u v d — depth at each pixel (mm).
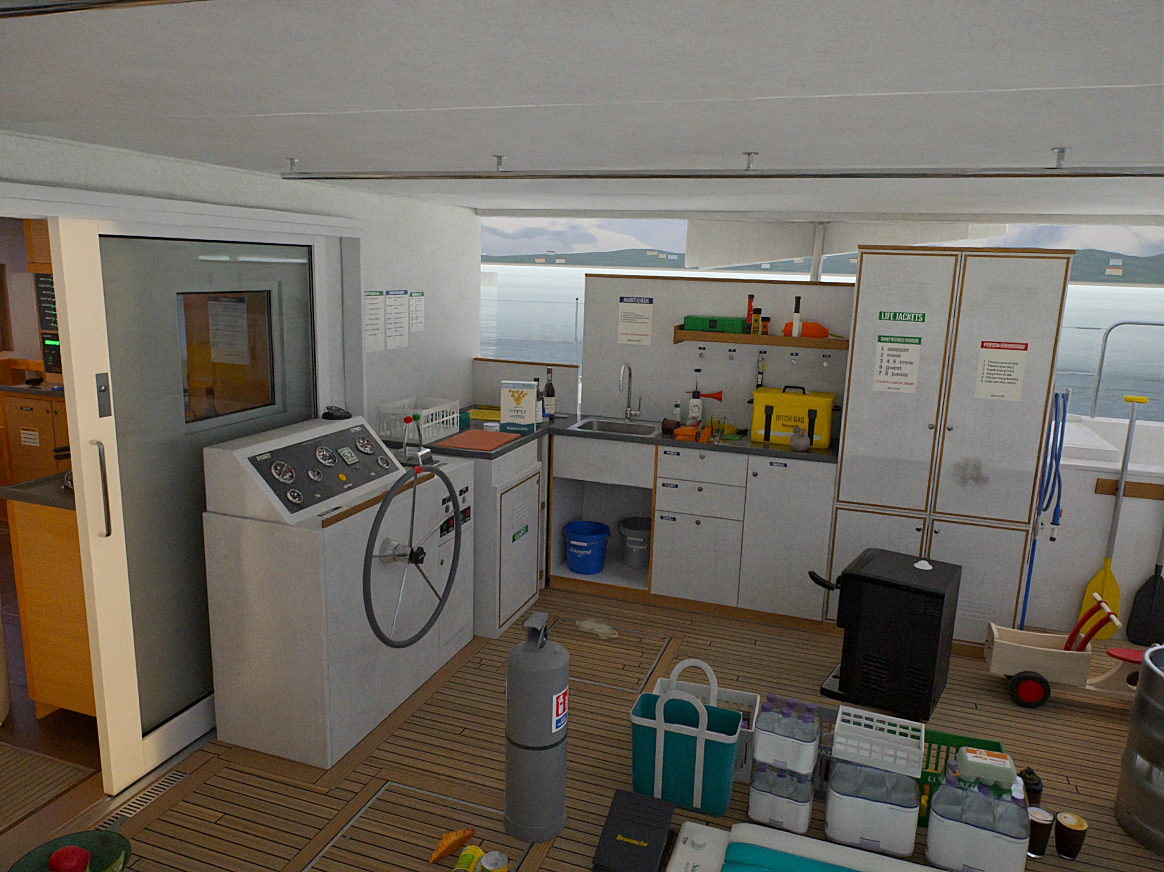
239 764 2955
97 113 1928
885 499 3945
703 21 1058
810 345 4205
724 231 4657
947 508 3860
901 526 3944
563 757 2612
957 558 3886
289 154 2591
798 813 2634
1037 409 3658
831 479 4013
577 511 4977
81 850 2262
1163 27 1021
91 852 2321
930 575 3381
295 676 2906
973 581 3881
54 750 3001
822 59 1227
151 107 1824
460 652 3854
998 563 3830
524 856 2544
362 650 3073
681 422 4755
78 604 3004
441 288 4659
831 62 1243
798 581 4160
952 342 3722
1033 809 2629
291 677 2913
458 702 3417
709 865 2460
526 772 2559
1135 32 1045
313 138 2222
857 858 2454
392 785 2865
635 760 2799
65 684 3109
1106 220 3902
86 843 2327
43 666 3132
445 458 3825
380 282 4076
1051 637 3634
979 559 3854
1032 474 3713
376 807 2747
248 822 2655
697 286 4581
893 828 2543
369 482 3284
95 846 2327
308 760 2959
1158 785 2621
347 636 2970
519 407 4316
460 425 4417
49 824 2610
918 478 3878
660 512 4338
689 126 1843
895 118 1670
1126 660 3441
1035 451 3691
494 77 1417
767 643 4050
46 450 5205
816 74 1321
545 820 2599
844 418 3937
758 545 4195
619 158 2430
